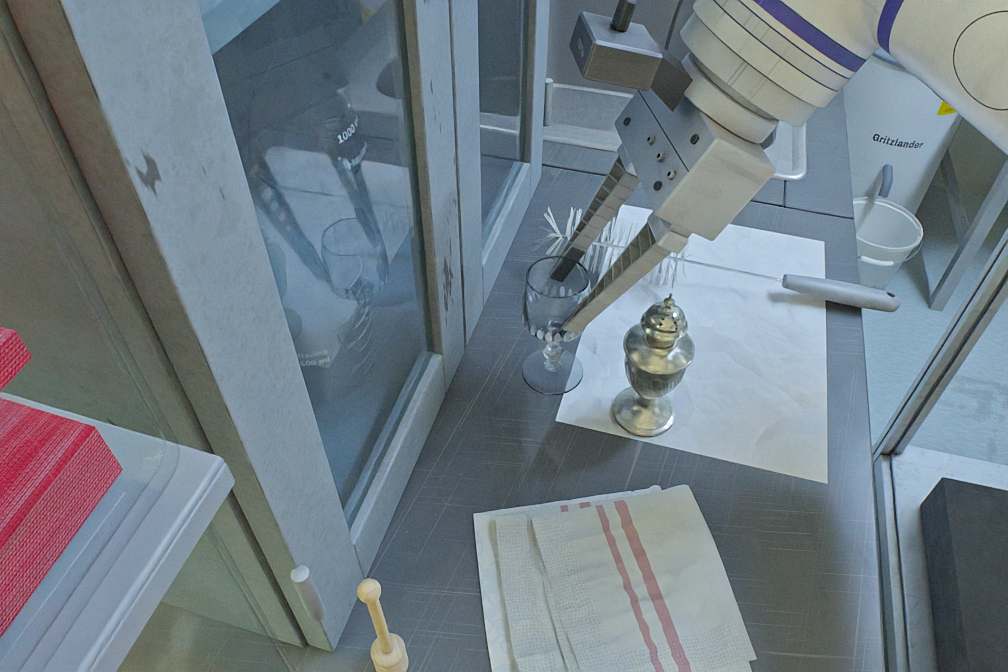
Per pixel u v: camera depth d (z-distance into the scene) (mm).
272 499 331
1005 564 1195
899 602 1266
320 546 399
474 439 574
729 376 621
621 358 633
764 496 541
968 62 326
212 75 228
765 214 777
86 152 200
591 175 822
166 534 198
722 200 442
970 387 1787
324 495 390
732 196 441
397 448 505
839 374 624
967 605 1147
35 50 179
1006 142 334
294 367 326
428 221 475
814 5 373
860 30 378
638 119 492
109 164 201
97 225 221
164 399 282
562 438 575
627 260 498
